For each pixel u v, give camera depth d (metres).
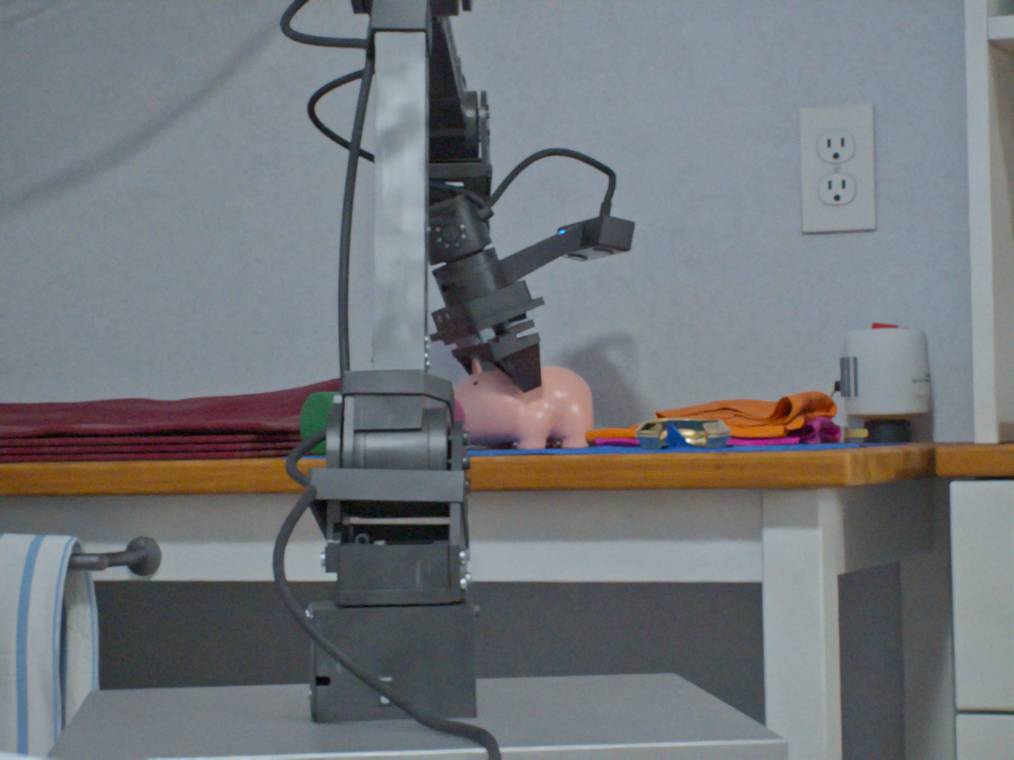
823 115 2.398
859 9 2.392
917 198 2.370
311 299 2.588
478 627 2.521
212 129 2.630
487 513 1.975
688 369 2.447
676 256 2.452
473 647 1.557
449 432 1.643
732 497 1.906
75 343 2.684
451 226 2.201
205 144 2.632
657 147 2.460
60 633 2.041
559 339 2.494
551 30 2.500
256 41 2.613
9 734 1.990
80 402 2.502
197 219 2.635
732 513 1.906
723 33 2.438
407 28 1.704
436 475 1.587
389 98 1.692
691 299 2.447
